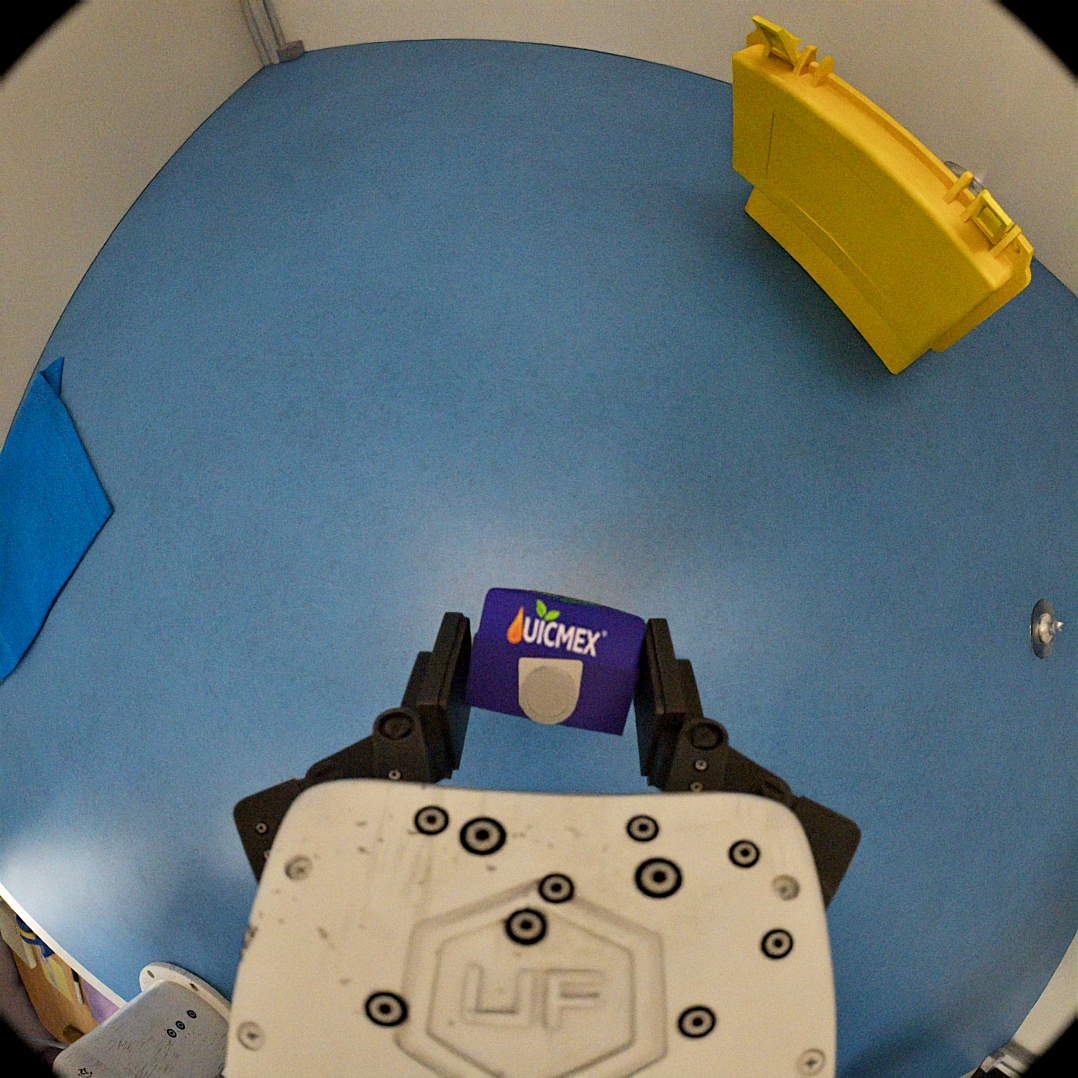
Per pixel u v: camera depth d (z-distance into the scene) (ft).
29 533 0.983
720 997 0.170
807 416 1.089
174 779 0.925
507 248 1.155
